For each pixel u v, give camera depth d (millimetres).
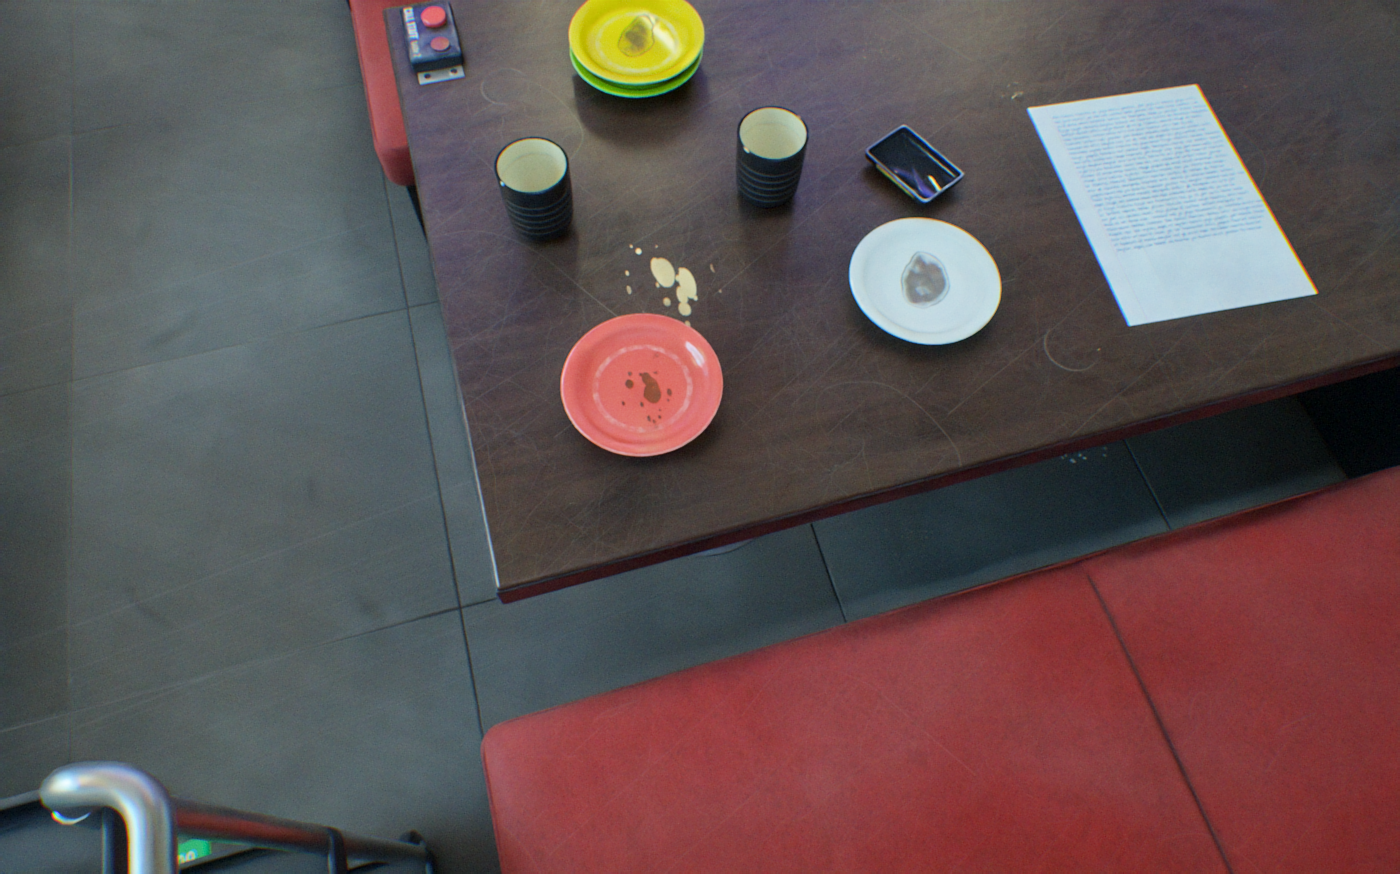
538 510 861
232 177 1948
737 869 990
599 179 1033
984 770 1042
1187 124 1094
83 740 1457
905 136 1059
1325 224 1036
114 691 1491
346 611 1559
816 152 1059
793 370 934
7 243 1858
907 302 951
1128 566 1156
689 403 893
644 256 989
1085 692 1083
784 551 1628
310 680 1508
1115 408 927
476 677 1518
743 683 1079
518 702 1503
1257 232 1027
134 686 1496
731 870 989
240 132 2001
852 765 1039
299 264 1858
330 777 1445
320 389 1738
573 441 893
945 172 1038
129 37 2111
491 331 943
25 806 553
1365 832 1025
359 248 1880
